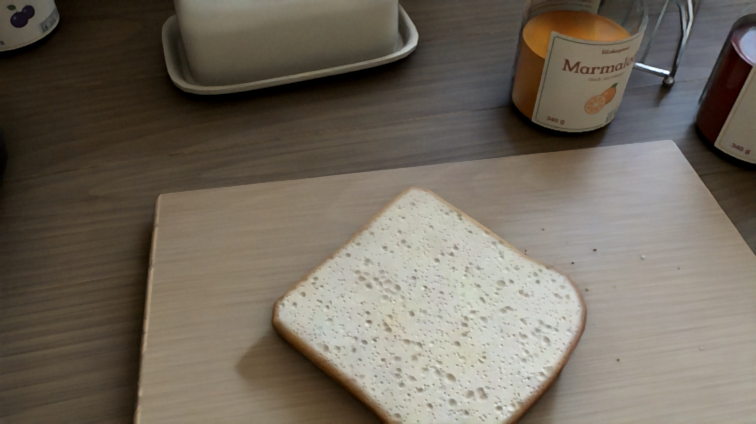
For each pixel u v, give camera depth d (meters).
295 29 0.408
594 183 0.349
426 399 0.245
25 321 0.307
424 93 0.434
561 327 0.263
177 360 0.273
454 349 0.258
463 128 0.409
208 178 0.376
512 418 0.239
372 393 0.247
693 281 0.303
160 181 0.375
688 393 0.263
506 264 0.285
